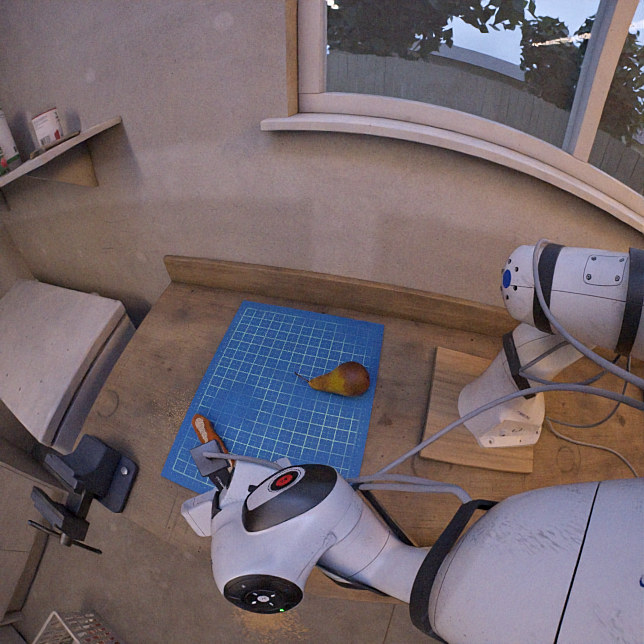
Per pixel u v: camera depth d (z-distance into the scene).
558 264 0.247
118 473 0.435
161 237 0.730
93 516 0.977
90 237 0.788
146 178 0.586
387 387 0.606
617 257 0.181
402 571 0.197
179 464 0.479
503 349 0.432
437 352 0.647
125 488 0.417
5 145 0.375
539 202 0.428
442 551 0.117
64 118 0.432
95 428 0.504
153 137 0.496
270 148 0.498
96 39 0.277
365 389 0.555
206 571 0.917
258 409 0.568
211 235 0.693
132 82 0.381
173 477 0.460
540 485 0.426
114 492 0.406
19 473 0.698
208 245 0.720
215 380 0.608
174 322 0.718
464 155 0.421
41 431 0.501
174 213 0.659
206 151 0.518
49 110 0.337
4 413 0.938
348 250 0.645
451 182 0.468
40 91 0.351
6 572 0.449
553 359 0.340
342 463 0.498
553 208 0.423
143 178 0.586
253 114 0.445
